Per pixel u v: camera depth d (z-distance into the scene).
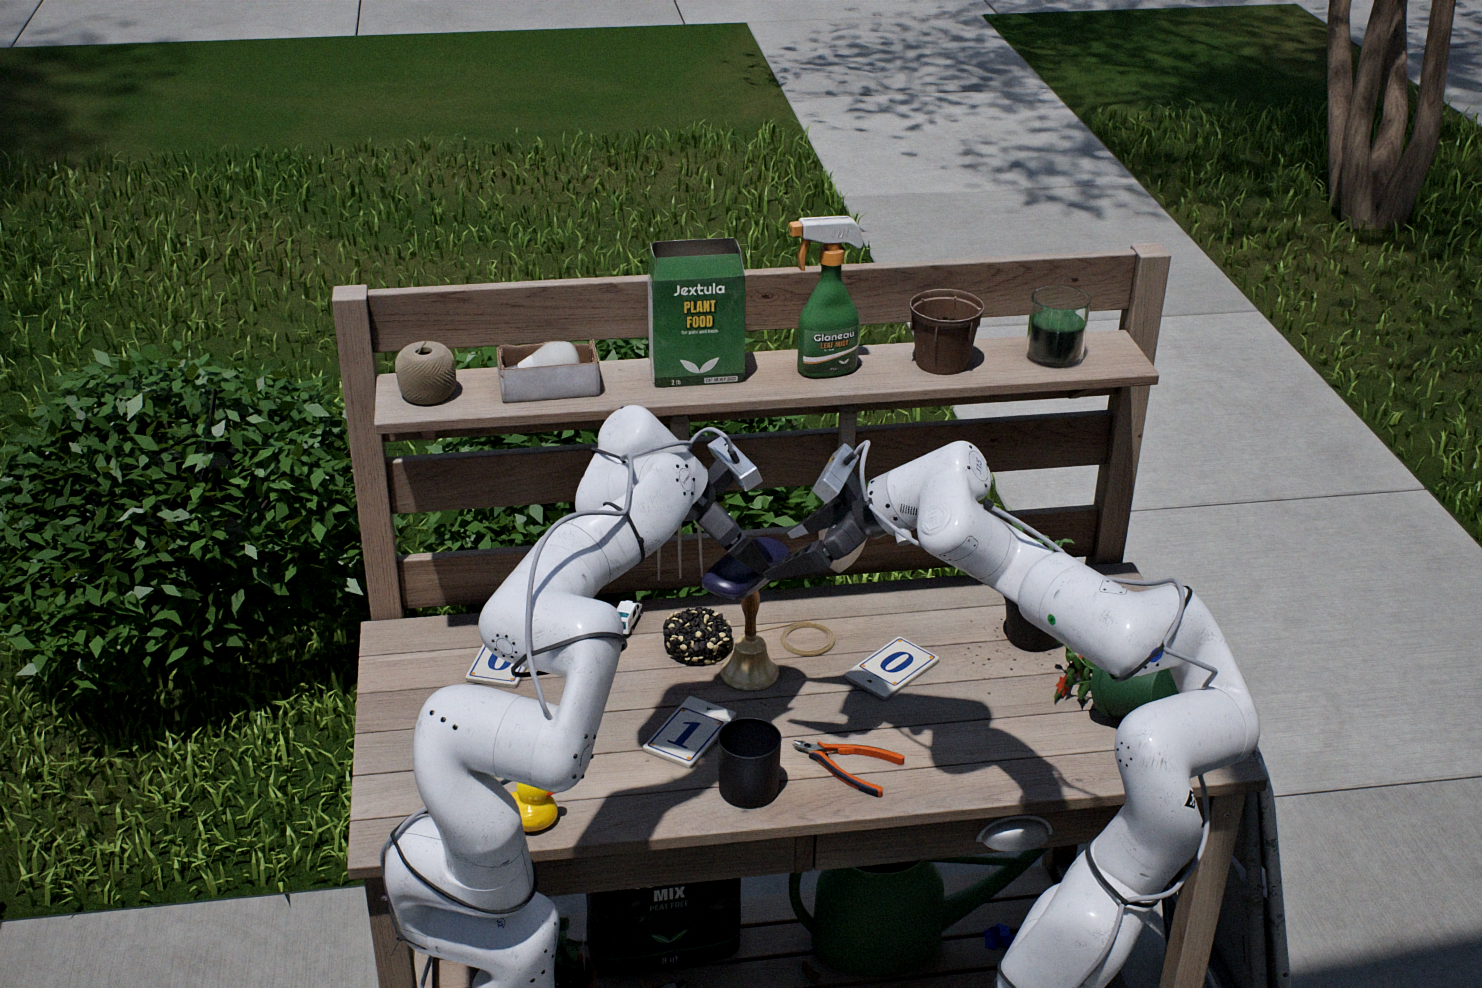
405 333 2.307
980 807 2.194
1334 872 3.359
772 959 2.838
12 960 3.132
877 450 2.517
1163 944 3.194
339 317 2.264
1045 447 2.558
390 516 2.437
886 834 2.227
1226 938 2.785
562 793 2.206
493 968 1.879
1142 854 1.753
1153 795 1.697
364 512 2.426
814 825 2.167
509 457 2.431
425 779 1.707
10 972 3.108
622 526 1.845
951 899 2.825
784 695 2.383
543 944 1.872
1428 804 3.529
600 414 2.256
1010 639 2.487
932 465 1.988
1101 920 1.742
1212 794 2.243
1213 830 2.307
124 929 3.199
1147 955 3.170
